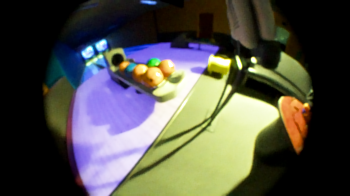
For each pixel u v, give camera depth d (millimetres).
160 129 830
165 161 584
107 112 1018
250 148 532
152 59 875
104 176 357
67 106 882
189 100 1124
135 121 910
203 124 834
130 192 314
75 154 376
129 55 4028
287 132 165
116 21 4049
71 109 972
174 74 855
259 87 1156
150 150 659
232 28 295
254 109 872
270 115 728
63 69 1074
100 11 1405
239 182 323
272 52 70
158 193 352
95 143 620
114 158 545
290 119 200
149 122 898
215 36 3762
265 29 57
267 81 809
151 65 866
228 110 935
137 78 758
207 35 4057
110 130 794
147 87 741
